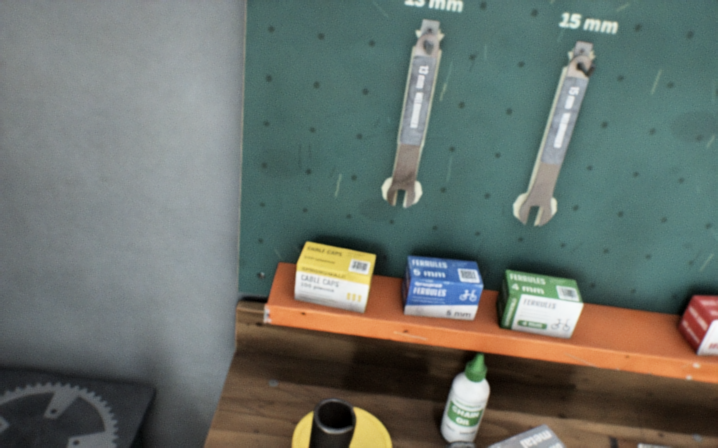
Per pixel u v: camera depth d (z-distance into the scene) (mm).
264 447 726
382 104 670
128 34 671
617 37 622
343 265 704
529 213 727
